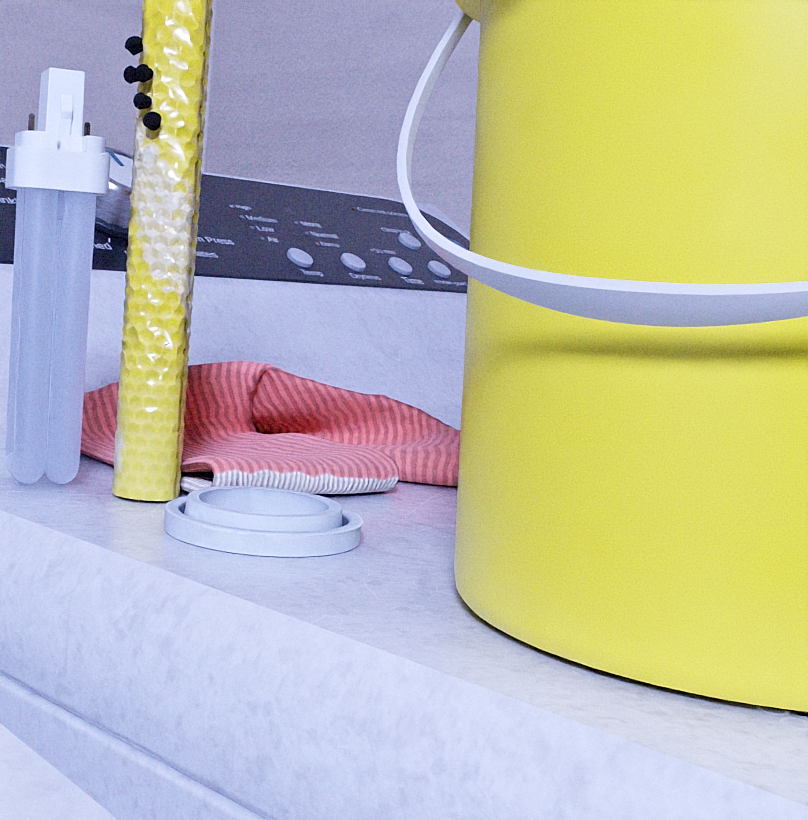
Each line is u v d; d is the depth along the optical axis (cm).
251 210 89.9
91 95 142.5
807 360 25.4
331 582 35.3
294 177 143.5
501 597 30.6
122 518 41.6
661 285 25.1
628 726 25.5
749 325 25.7
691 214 26.0
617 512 27.6
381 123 133.8
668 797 23.4
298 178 143.1
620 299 25.6
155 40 42.7
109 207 75.8
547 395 28.9
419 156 130.1
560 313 28.4
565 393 28.4
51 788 16.8
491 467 31.0
